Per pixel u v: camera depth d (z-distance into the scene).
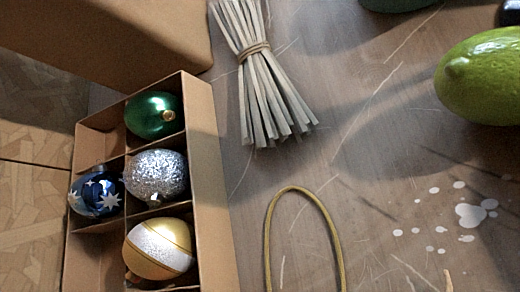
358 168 0.216
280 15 0.294
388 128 0.214
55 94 0.392
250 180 0.256
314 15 0.275
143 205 0.284
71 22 0.247
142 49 0.284
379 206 0.202
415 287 0.179
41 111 0.371
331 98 0.242
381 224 0.198
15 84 0.360
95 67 0.300
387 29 0.236
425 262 0.180
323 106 0.243
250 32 0.284
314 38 0.267
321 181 0.226
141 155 0.252
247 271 0.233
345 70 0.243
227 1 0.301
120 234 0.306
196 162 0.250
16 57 0.372
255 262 0.232
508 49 0.141
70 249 0.292
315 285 0.206
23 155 0.338
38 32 0.253
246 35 0.283
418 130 0.204
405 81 0.218
